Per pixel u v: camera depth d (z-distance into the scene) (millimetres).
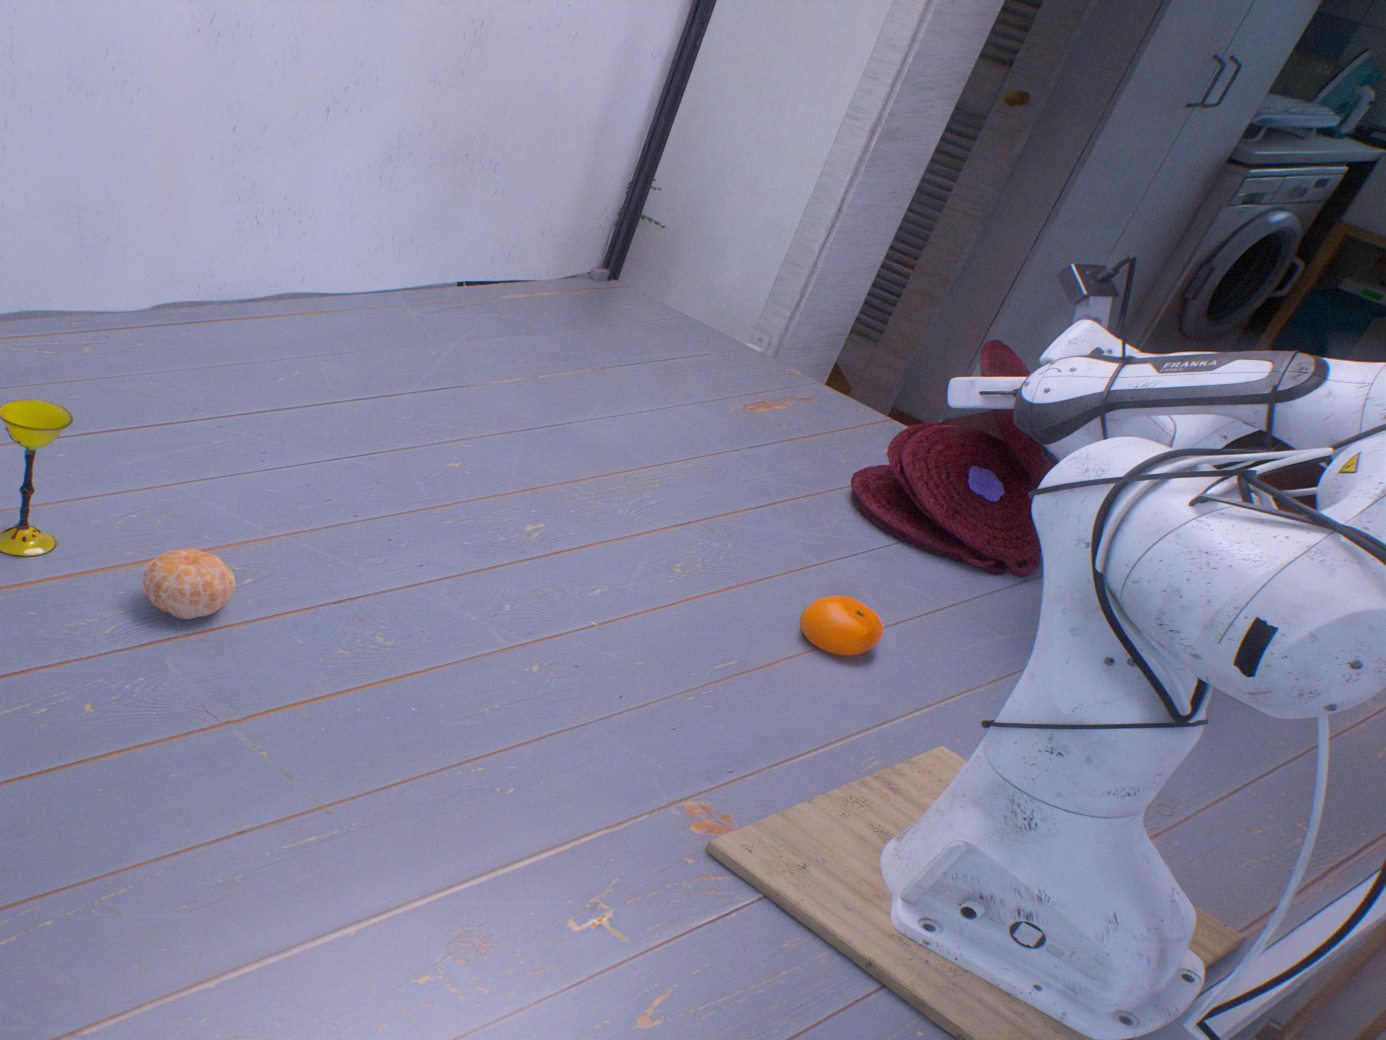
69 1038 857
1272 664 840
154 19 1543
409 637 1281
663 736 1231
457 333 1899
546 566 1434
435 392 1729
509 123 1928
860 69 2213
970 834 1035
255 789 1073
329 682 1202
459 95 1848
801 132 2310
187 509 1391
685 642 1365
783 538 1587
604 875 1069
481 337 1904
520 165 1982
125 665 1168
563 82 1930
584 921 1024
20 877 955
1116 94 3581
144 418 1529
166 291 1784
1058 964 1026
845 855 1123
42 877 959
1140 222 4051
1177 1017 1066
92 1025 868
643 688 1286
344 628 1273
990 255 3909
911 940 1056
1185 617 881
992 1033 992
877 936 1052
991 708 1373
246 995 910
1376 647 832
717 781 1193
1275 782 1362
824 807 1170
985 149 3711
